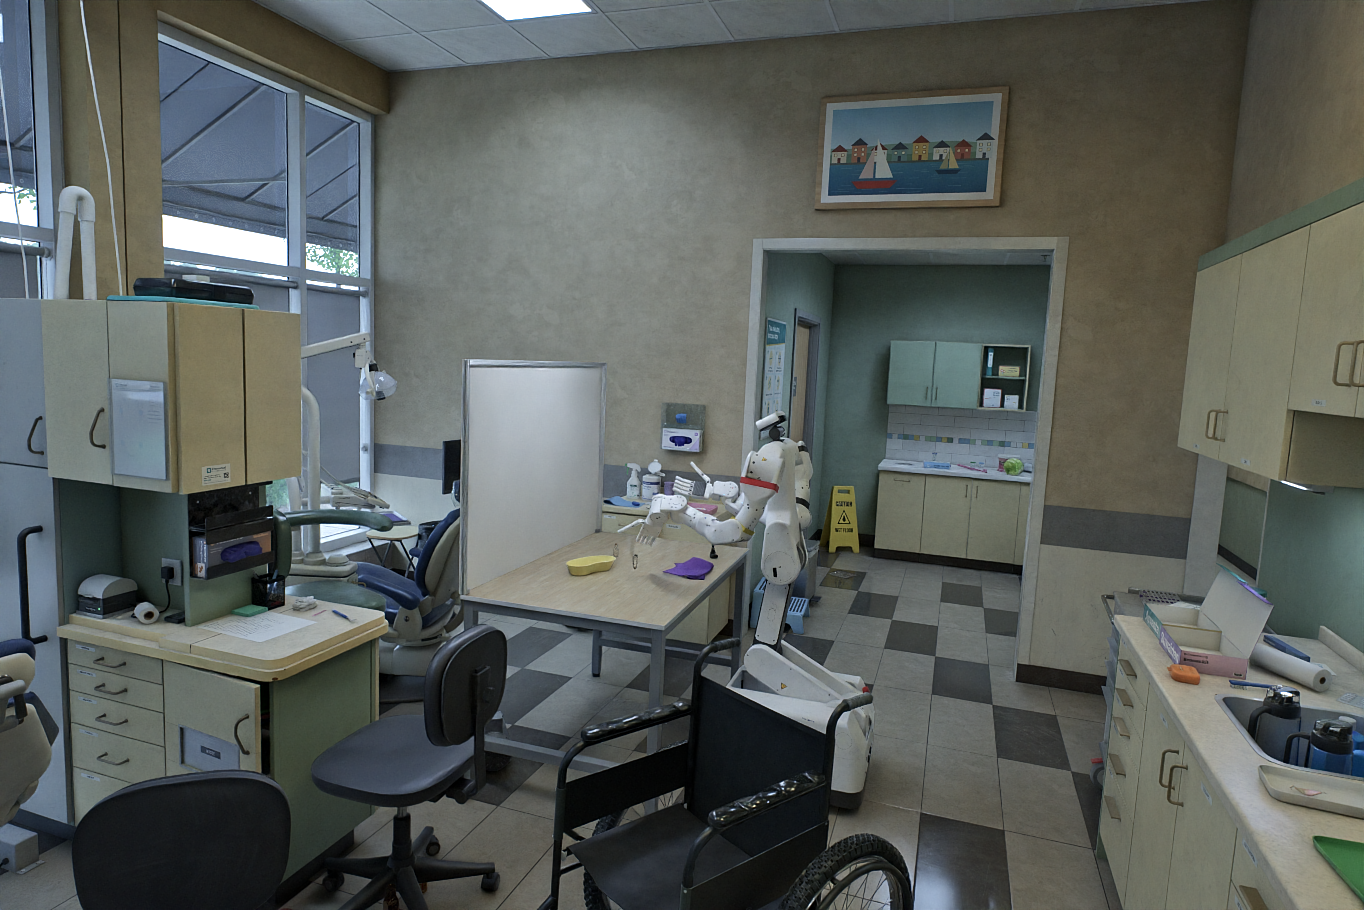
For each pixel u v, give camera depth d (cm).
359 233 564.8
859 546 774.4
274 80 476.5
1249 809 156.2
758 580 558.4
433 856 273.1
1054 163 422.1
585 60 502.5
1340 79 284.5
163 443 230.4
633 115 495.4
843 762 304.6
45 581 255.4
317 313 530.1
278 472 265.5
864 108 447.8
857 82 450.7
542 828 292.0
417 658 397.3
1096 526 430.9
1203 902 176.9
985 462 737.9
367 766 229.4
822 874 180.9
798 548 333.4
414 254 556.4
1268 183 346.5
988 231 435.5
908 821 307.1
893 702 416.0
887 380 760.5
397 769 228.4
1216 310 288.5
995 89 425.4
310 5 447.7
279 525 294.8
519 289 532.1
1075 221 421.3
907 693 428.4
